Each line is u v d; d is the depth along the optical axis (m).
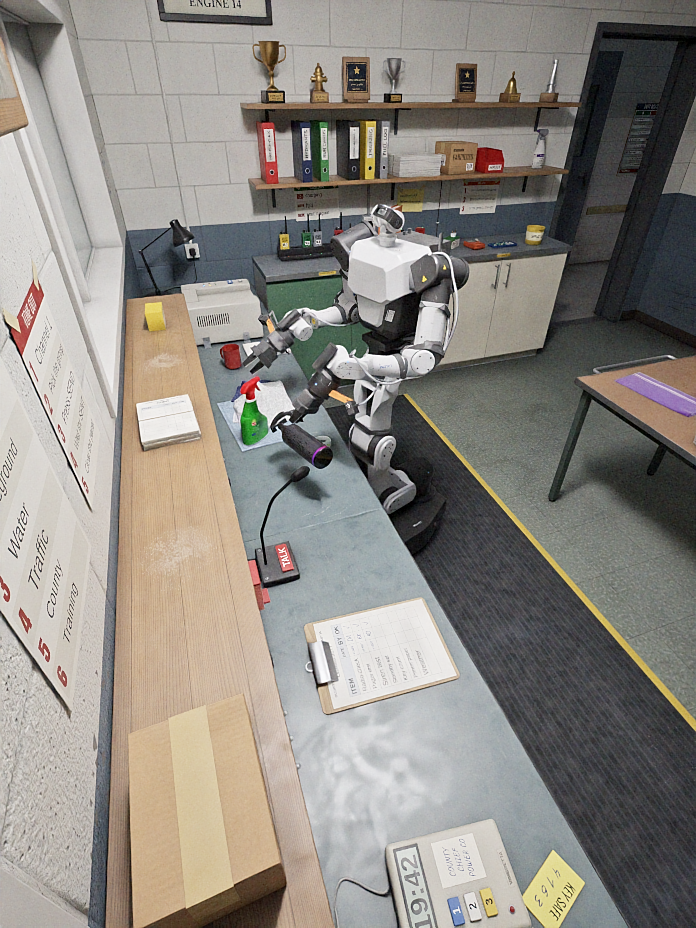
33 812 0.452
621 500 2.716
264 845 0.535
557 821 0.891
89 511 0.853
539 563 2.352
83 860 0.536
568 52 3.240
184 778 0.586
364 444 2.015
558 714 1.787
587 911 0.794
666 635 2.049
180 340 1.804
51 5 1.632
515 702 1.821
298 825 0.625
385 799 0.917
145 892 0.504
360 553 1.398
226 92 2.762
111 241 2.351
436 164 3.142
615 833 1.503
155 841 0.538
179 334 1.847
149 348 1.748
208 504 1.101
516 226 3.838
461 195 3.550
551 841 0.867
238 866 0.521
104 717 0.707
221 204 3.073
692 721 1.770
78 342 1.045
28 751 0.466
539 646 2.004
